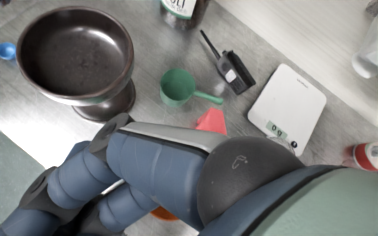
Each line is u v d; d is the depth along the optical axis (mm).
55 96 242
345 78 524
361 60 340
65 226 75
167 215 355
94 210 78
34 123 389
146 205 74
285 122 493
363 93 524
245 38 570
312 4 441
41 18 269
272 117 489
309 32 491
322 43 492
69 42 309
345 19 424
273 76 528
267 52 572
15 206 1061
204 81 499
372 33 288
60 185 64
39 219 63
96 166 62
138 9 521
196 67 506
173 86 473
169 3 454
